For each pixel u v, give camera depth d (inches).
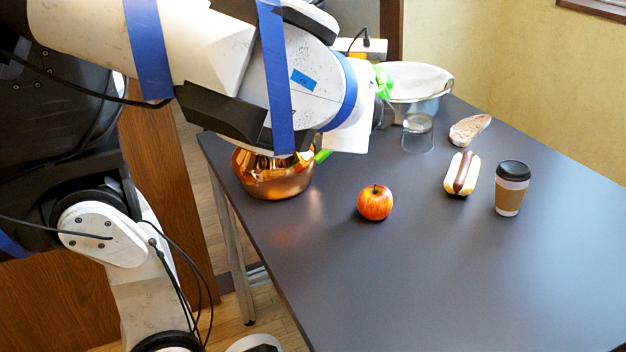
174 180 60.18
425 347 28.51
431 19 65.83
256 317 70.89
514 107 72.60
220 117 14.89
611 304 30.16
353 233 37.70
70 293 61.99
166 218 62.36
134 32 13.70
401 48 65.88
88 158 26.27
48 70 21.43
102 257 28.57
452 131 48.90
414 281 33.02
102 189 28.07
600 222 36.78
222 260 81.76
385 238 36.95
